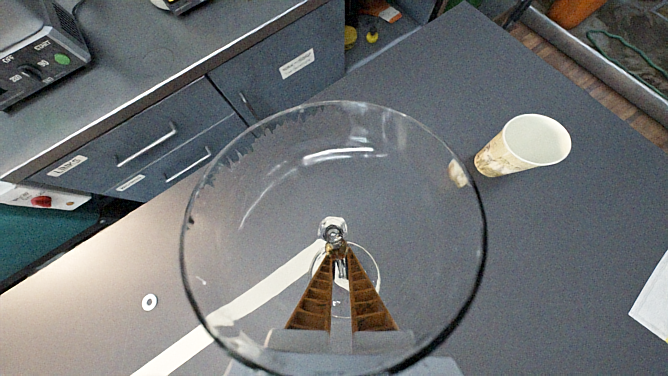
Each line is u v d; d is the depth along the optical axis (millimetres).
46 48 483
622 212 393
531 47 1505
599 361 338
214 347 387
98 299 426
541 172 423
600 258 376
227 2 587
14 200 573
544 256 384
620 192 402
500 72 490
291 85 802
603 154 423
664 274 361
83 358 399
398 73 512
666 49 1381
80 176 614
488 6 1383
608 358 339
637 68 1362
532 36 1529
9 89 502
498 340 356
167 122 634
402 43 534
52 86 555
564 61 1455
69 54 511
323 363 69
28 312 430
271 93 777
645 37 1416
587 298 362
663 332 341
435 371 66
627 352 339
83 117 520
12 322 427
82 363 397
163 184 839
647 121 1302
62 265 450
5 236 621
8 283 803
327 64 821
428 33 536
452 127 464
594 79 1403
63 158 549
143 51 563
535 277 376
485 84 485
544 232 394
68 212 700
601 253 378
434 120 471
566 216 398
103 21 607
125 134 590
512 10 1420
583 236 387
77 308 424
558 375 338
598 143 430
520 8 1418
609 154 422
